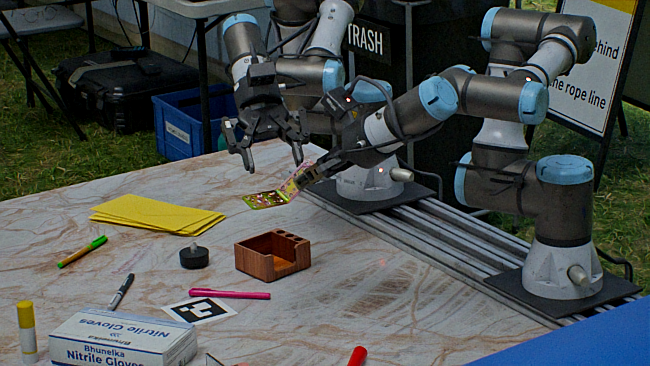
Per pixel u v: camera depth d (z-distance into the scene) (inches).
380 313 95.35
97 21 284.88
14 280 102.18
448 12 169.13
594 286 93.41
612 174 203.31
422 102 84.97
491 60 94.56
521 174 93.11
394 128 86.58
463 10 170.19
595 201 194.05
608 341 6.66
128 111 224.71
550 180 91.48
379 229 107.24
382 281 100.02
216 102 220.16
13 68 262.32
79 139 225.10
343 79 100.64
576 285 92.72
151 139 223.97
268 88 94.75
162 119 213.31
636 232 182.75
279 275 100.75
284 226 109.85
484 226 105.52
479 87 86.95
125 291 99.86
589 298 93.04
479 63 175.54
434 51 171.32
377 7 170.63
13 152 220.38
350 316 95.08
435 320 94.12
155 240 108.12
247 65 96.39
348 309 96.07
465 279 99.06
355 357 88.01
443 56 172.10
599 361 6.48
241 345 91.71
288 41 105.86
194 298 98.42
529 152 212.89
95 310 92.52
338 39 102.13
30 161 216.31
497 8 94.79
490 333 92.14
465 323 93.58
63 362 89.70
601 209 190.39
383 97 108.59
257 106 95.38
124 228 110.51
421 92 85.12
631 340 6.66
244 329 93.81
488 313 94.83
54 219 112.70
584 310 91.93
